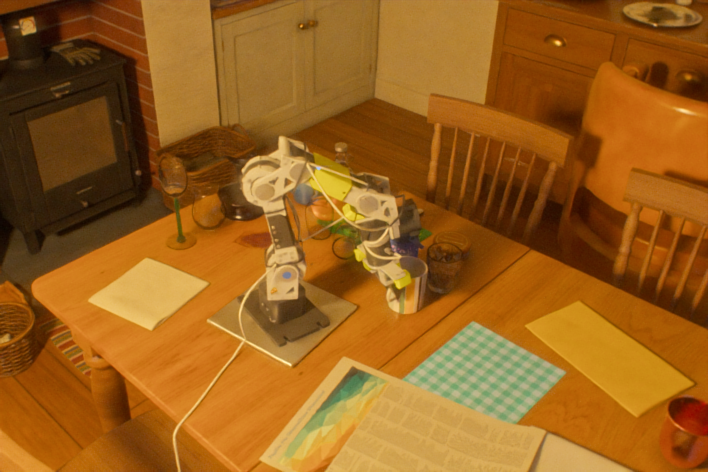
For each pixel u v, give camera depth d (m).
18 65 2.881
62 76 2.832
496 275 1.713
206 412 1.376
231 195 1.885
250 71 3.560
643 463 1.278
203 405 1.390
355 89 4.183
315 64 3.872
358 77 4.160
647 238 2.157
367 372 1.458
